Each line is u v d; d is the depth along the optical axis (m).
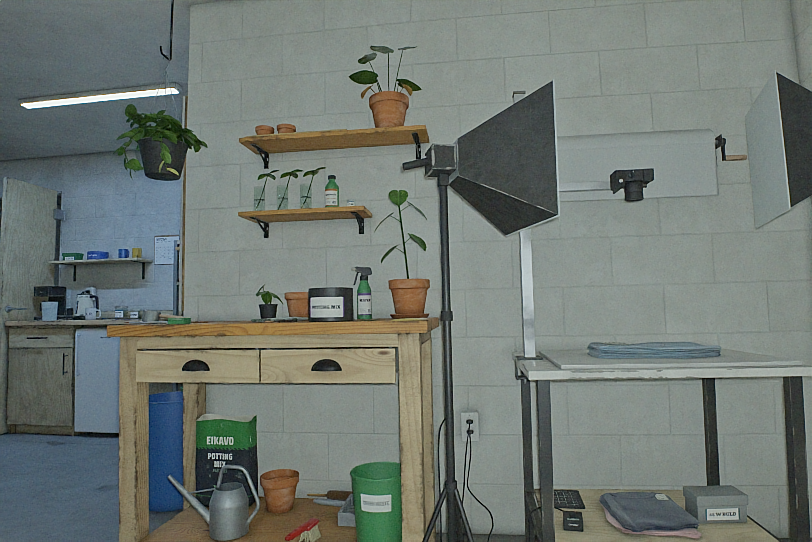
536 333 2.110
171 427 2.384
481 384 2.124
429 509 2.012
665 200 2.080
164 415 2.377
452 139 2.215
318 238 2.261
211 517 1.765
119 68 3.045
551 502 1.458
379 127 2.106
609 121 2.133
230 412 2.256
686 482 1.991
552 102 1.396
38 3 2.362
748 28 2.085
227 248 2.314
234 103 2.362
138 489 1.757
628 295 2.073
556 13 2.196
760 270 2.012
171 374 1.741
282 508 1.986
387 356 1.648
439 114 2.231
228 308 2.293
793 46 2.056
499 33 2.222
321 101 2.307
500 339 2.127
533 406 2.090
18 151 4.506
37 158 4.708
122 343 1.793
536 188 1.394
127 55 2.894
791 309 1.986
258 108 2.345
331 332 1.666
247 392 2.253
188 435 2.164
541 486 1.465
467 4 2.251
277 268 2.276
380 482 1.657
